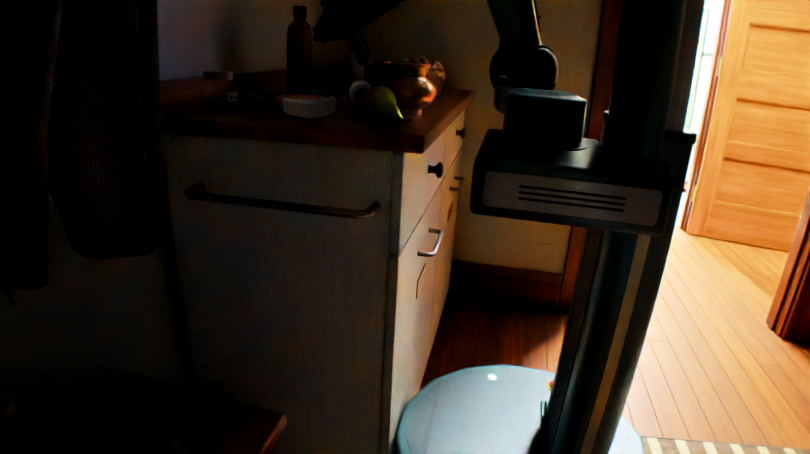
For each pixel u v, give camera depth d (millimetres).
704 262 2514
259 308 892
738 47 2509
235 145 794
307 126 744
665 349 1702
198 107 932
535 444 942
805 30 2342
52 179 546
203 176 828
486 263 1971
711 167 2764
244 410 717
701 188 2823
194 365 983
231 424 686
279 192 804
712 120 2685
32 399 617
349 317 853
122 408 692
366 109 810
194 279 906
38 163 490
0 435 567
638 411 1380
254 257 857
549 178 606
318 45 1510
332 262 824
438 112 982
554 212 618
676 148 620
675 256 2582
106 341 763
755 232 2758
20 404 598
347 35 786
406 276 891
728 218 2804
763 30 2438
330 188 781
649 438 1264
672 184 573
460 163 1863
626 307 708
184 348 994
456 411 1035
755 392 1449
